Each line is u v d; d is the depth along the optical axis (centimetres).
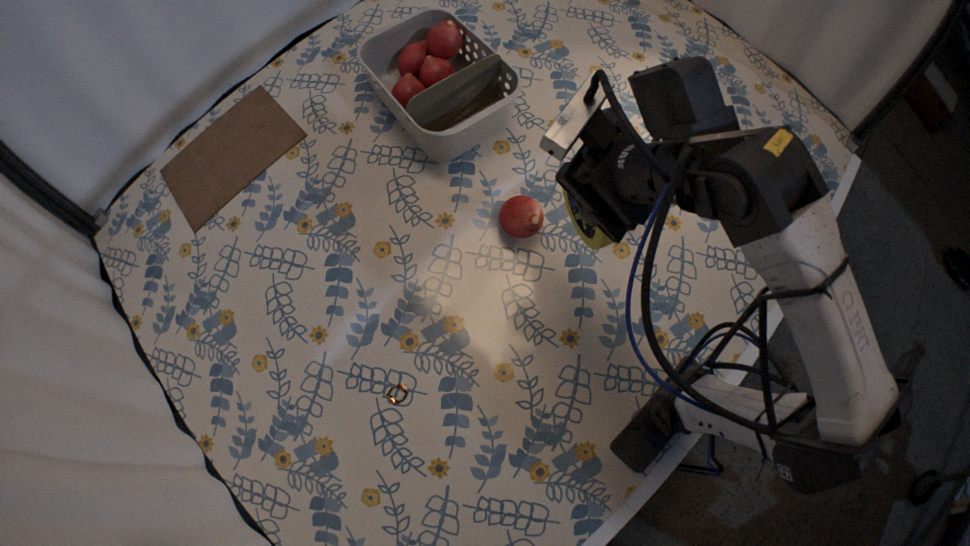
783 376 41.7
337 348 73.3
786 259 27.0
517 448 67.9
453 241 79.6
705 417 50.2
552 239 79.6
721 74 93.7
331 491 65.4
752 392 45.0
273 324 74.7
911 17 54.6
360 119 88.7
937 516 90.5
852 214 183.0
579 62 93.7
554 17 98.8
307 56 95.5
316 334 74.1
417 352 73.2
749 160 27.2
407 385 71.4
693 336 73.5
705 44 97.0
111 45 60.8
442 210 81.6
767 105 91.0
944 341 158.1
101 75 62.5
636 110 89.3
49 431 33.6
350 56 95.0
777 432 35.2
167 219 81.9
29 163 57.6
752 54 96.7
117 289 76.7
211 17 75.2
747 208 27.9
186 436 66.3
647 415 67.5
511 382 71.5
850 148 87.1
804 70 91.4
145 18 62.9
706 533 138.9
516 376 71.8
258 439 67.9
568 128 39.4
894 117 207.8
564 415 69.6
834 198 83.2
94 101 64.3
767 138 28.3
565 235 79.9
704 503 143.1
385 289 76.8
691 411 52.5
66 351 47.9
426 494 65.5
